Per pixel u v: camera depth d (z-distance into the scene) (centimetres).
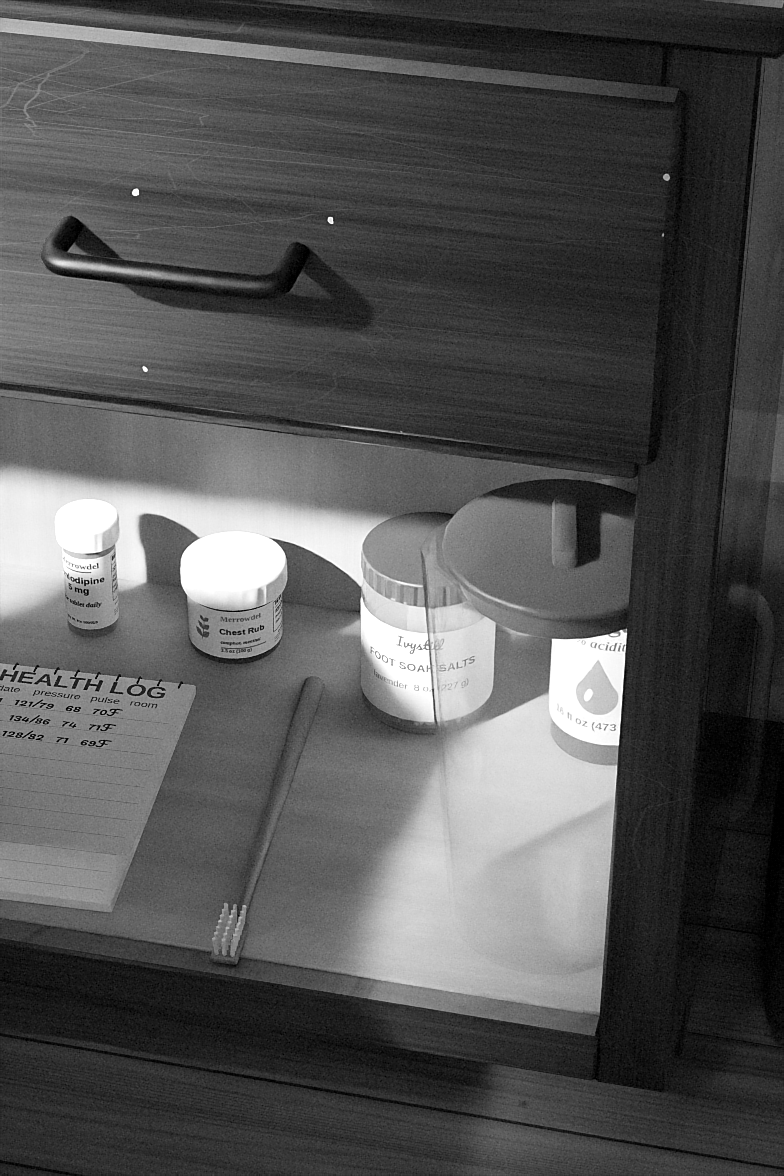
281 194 112.3
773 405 148.0
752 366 126.3
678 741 125.6
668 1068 136.9
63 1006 148.3
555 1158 139.7
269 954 141.5
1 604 166.3
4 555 169.7
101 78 111.2
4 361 119.8
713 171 109.7
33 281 117.2
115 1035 146.6
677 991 134.7
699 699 124.0
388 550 153.1
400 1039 139.7
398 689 154.6
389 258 112.8
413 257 112.5
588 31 104.1
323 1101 142.8
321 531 163.5
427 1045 139.5
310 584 165.8
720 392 115.2
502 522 132.5
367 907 144.5
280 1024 141.0
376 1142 140.5
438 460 158.9
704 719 127.0
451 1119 141.8
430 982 139.9
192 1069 144.6
